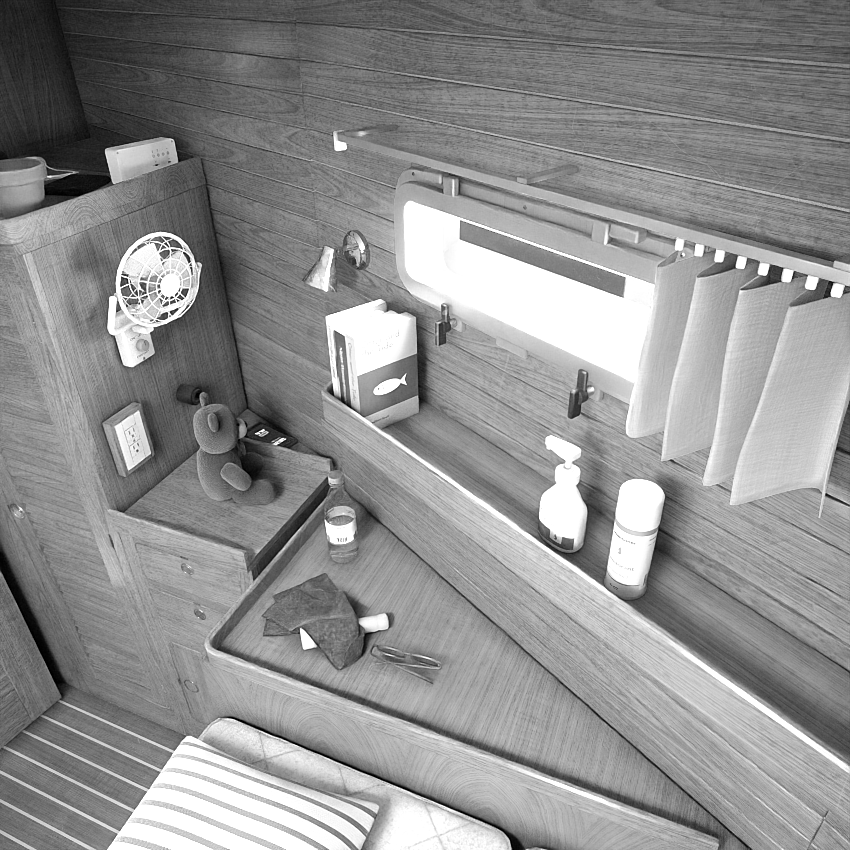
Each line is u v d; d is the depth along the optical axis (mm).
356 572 1494
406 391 1204
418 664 1295
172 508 1588
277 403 1812
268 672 1238
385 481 1536
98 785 1884
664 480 900
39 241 1254
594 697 1198
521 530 902
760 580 837
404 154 938
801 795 907
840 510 726
